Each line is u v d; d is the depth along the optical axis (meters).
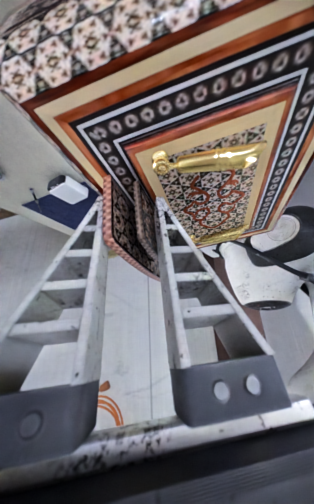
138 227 0.083
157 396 0.881
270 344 0.937
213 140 0.077
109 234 0.074
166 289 0.070
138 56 0.053
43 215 0.652
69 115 0.064
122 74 0.056
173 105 0.066
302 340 0.938
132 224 0.102
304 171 0.108
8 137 0.377
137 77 0.057
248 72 0.060
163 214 0.088
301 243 0.235
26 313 0.055
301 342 0.935
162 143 0.074
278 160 0.097
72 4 0.052
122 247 0.081
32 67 0.055
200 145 0.078
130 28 0.050
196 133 0.073
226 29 0.051
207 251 0.420
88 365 0.050
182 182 0.096
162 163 0.075
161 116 0.069
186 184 0.098
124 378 0.913
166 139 0.073
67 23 0.052
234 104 0.067
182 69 0.057
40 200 0.569
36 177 0.486
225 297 0.064
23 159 0.430
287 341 0.939
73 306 0.075
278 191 0.122
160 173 0.080
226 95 0.066
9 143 0.390
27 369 0.063
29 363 0.063
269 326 0.967
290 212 0.257
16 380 0.058
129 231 0.095
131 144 0.074
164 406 0.866
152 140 0.073
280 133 0.078
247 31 0.052
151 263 0.119
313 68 0.062
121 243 0.081
